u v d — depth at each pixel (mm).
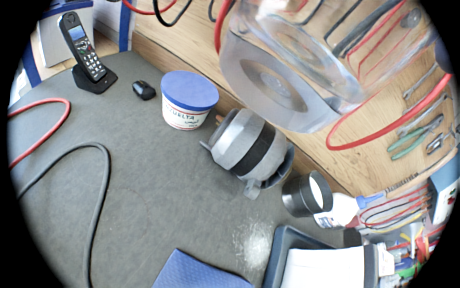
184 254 131
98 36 292
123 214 128
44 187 70
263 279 154
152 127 224
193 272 119
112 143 168
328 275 111
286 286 143
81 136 140
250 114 197
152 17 230
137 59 306
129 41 313
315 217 288
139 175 168
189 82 232
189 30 231
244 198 237
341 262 111
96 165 137
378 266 70
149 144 203
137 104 232
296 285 133
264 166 180
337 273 103
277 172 210
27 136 66
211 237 168
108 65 238
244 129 176
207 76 300
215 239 169
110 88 213
